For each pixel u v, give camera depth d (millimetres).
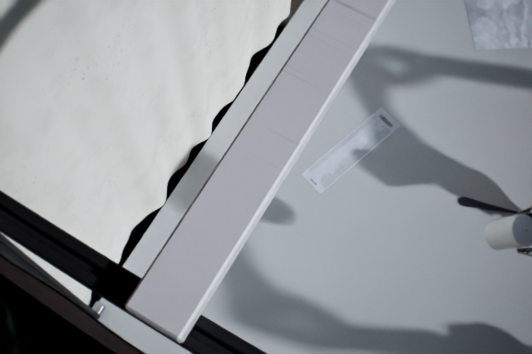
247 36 1386
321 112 410
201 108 1312
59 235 396
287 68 419
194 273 372
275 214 1383
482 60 1520
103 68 881
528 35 1546
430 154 1435
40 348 1852
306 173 1416
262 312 1312
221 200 388
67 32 773
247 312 1311
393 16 1559
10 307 1525
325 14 434
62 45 782
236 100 1475
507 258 1355
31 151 827
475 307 1318
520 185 1412
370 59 1516
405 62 1515
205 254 376
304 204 1392
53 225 398
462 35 1544
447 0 1578
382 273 1342
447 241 1367
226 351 377
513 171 1423
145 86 1059
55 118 859
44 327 2041
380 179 1413
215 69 1305
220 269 373
